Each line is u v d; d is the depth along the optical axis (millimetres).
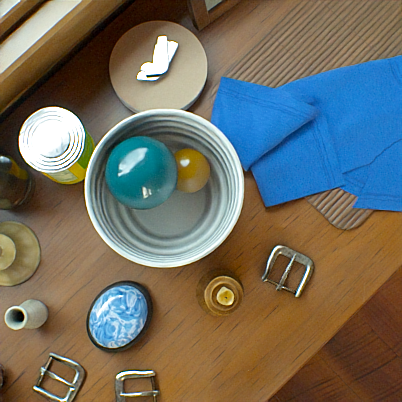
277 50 875
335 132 852
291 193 848
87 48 878
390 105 858
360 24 879
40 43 705
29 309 773
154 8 884
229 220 752
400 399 1722
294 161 848
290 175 849
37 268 845
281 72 871
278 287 835
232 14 884
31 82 858
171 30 859
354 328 1743
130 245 787
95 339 809
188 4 826
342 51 875
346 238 850
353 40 877
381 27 879
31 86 869
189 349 834
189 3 819
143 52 853
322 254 848
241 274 845
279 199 843
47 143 760
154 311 839
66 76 873
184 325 837
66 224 851
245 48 878
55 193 856
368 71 862
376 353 1736
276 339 836
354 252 848
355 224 849
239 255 847
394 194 852
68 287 842
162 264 730
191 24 882
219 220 805
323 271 845
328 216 850
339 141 852
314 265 846
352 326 1744
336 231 851
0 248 781
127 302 804
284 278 837
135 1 887
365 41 877
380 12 882
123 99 844
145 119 760
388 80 866
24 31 702
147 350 834
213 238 770
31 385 828
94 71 874
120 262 846
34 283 843
